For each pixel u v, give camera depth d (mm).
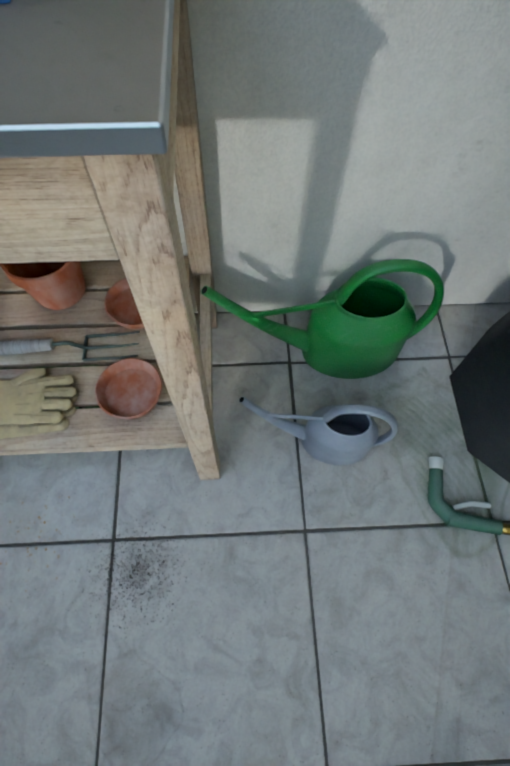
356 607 924
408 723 843
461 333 1200
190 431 735
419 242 1013
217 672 875
